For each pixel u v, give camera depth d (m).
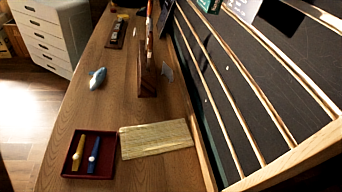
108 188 0.399
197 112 0.619
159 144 0.517
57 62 1.587
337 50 0.153
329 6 0.157
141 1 1.378
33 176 1.007
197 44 0.570
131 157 0.468
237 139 0.342
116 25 0.968
